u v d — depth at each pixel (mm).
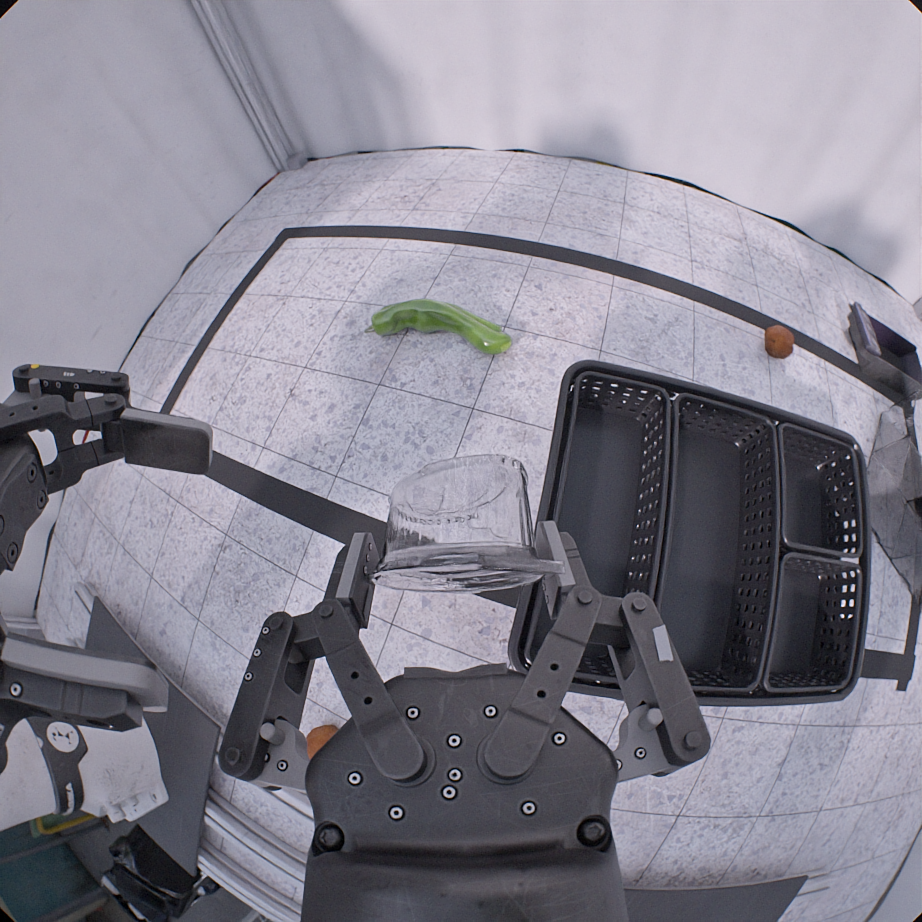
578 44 296
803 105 205
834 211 321
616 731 239
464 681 88
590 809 54
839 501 237
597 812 53
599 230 426
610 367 280
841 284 357
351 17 295
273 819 230
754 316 352
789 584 247
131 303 479
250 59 370
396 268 440
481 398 357
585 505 304
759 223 415
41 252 256
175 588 330
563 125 451
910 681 164
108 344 455
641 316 368
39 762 98
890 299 336
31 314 279
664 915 124
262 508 348
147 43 182
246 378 413
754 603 222
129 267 436
